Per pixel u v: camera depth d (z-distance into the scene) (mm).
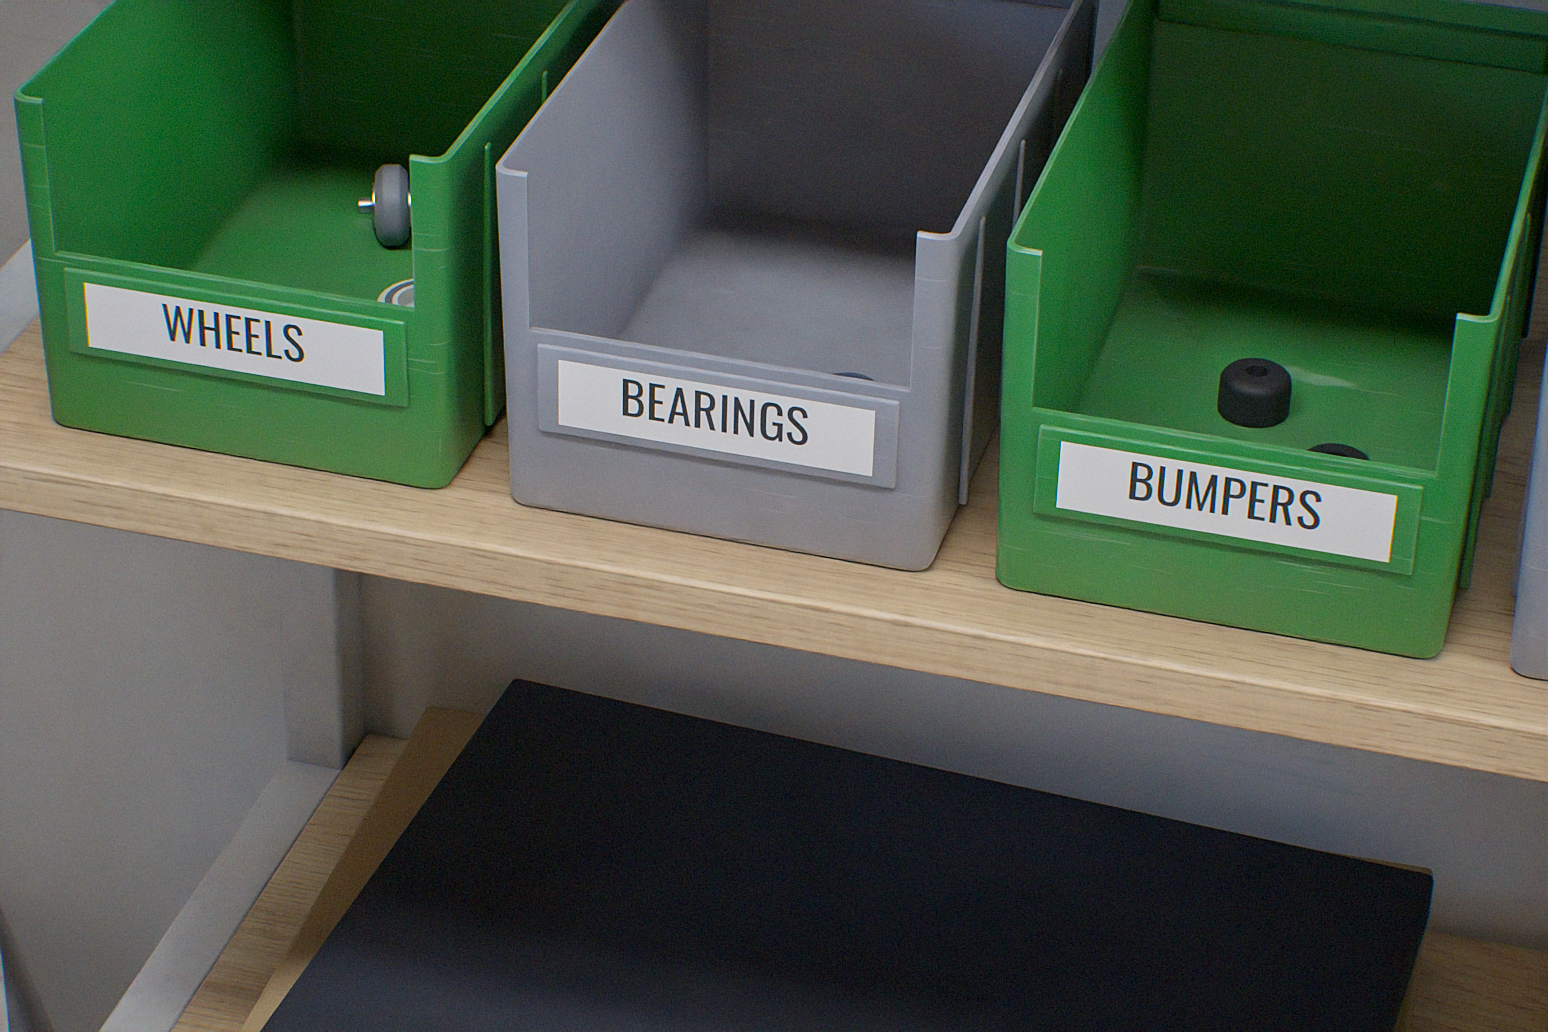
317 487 1273
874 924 1576
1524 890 1698
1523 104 1343
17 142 1718
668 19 1361
